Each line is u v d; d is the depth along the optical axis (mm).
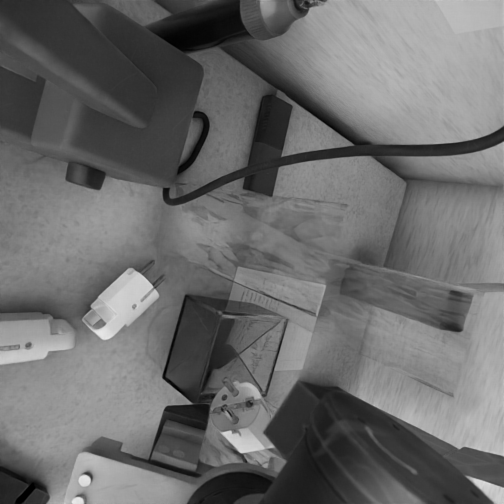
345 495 91
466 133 468
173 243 390
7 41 152
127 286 334
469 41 302
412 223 717
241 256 455
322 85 448
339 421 100
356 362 745
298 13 210
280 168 467
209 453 489
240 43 404
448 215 677
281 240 495
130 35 230
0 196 284
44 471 350
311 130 489
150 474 190
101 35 191
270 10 213
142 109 237
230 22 233
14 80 223
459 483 110
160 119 254
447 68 346
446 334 648
